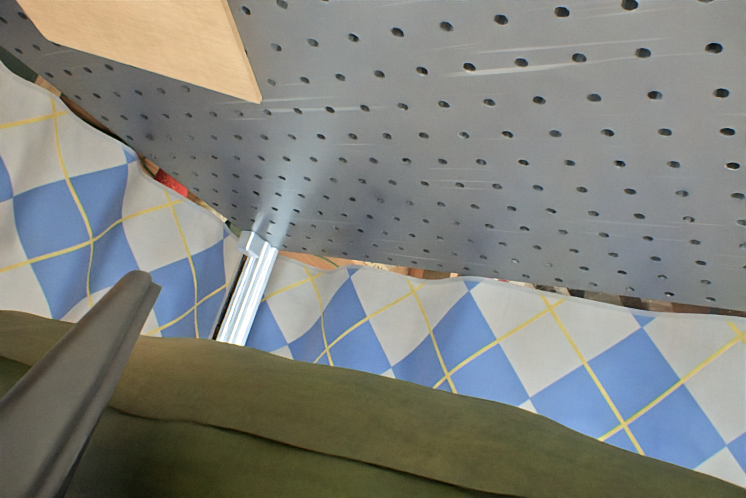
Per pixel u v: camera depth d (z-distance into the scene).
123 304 0.052
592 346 0.491
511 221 0.431
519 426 0.054
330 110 0.386
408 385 0.064
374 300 0.603
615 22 0.250
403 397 0.060
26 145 0.495
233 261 0.686
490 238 0.466
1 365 0.080
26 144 0.495
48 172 0.520
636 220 0.375
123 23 0.368
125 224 0.591
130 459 0.060
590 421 0.472
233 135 0.462
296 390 0.061
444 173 0.404
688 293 0.436
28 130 0.496
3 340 0.081
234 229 1.378
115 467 0.060
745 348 0.431
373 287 0.609
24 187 0.502
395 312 0.594
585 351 0.491
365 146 0.408
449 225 0.471
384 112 0.365
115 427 0.063
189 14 0.338
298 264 0.685
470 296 0.540
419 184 0.429
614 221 0.385
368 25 0.303
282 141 0.443
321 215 0.543
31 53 0.457
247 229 0.649
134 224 0.597
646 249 0.402
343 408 0.057
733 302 0.424
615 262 0.432
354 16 0.300
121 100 0.475
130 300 0.053
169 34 0.362
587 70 0.279
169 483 0.056
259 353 0.076
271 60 0.358
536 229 0.429
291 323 0.666
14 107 0.496
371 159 0.424
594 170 0.345
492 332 0.521
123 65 0.425
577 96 0.297
